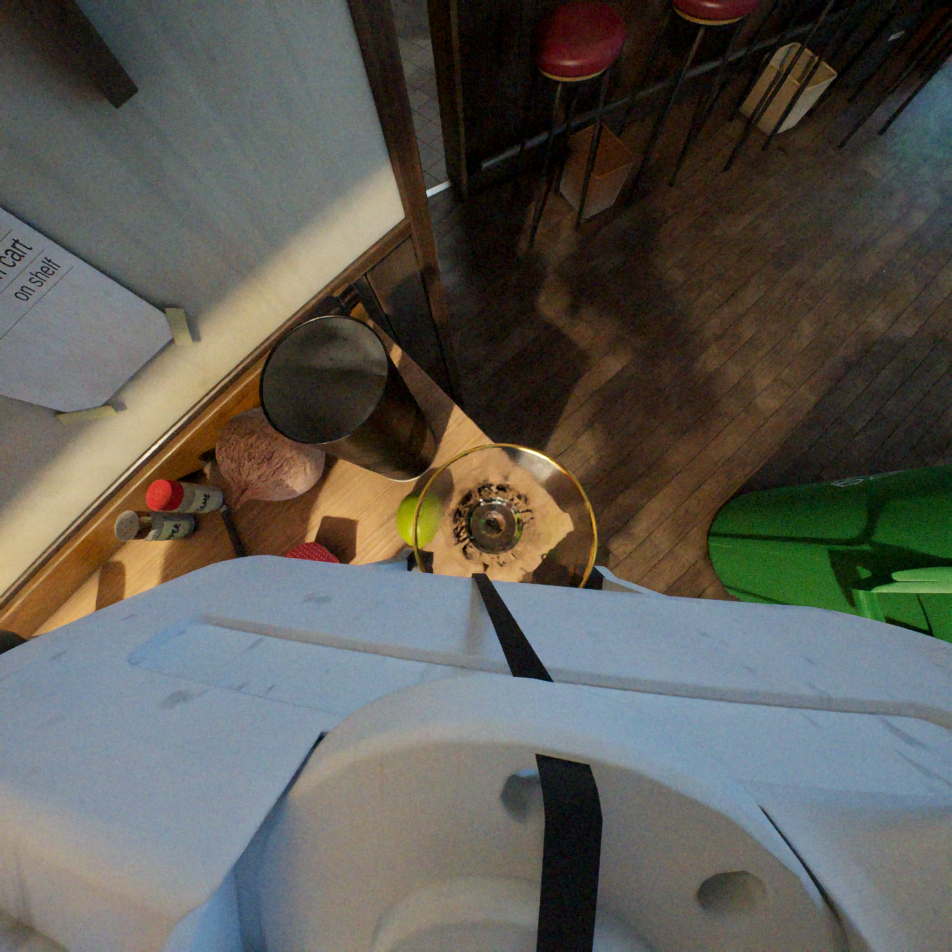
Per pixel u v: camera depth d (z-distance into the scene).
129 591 0.405
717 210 1.276
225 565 0.085
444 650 0.052
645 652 0.052
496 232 1.412
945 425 1.015
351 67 0.225
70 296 0.212
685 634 0.058
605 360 1.232
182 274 0.255
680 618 0.065
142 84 0.167
